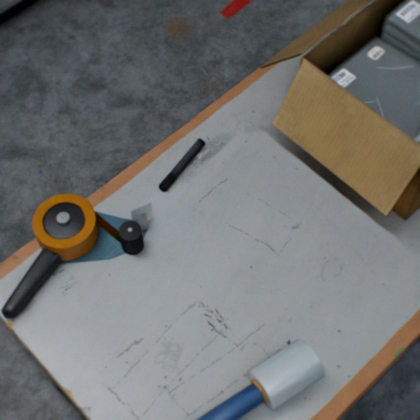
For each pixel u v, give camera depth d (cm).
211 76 231.0
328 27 140.1
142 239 136.8
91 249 138.9
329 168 136.5
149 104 226.0
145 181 146.9
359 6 140.3
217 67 232.7
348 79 139.5
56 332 131.6
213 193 145.3
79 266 138.0
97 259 138.3
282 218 142.2
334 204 143.5
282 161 148.7
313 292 134.5
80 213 137.4
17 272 137.6
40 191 211.3
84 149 218.2
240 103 156.0
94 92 228.7
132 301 134.3
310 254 138.3
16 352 187.8
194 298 134.4
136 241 134.7
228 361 128.5
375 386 181.9
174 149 150.6
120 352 129.6
